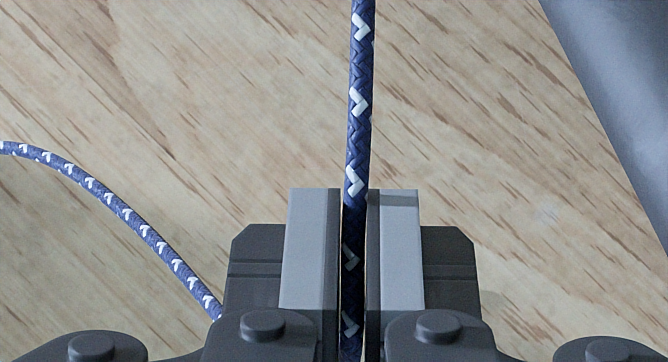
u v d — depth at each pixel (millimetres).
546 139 492
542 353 502
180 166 489
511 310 499
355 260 249
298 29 484
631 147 58
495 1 485
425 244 245
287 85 486
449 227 250
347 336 254
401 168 492
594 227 496
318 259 232
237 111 487
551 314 500
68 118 485
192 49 484
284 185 491
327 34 485
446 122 490
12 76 483
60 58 483
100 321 495
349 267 249
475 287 235
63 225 490
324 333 222
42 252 491
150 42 483
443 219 494
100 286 494
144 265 493
